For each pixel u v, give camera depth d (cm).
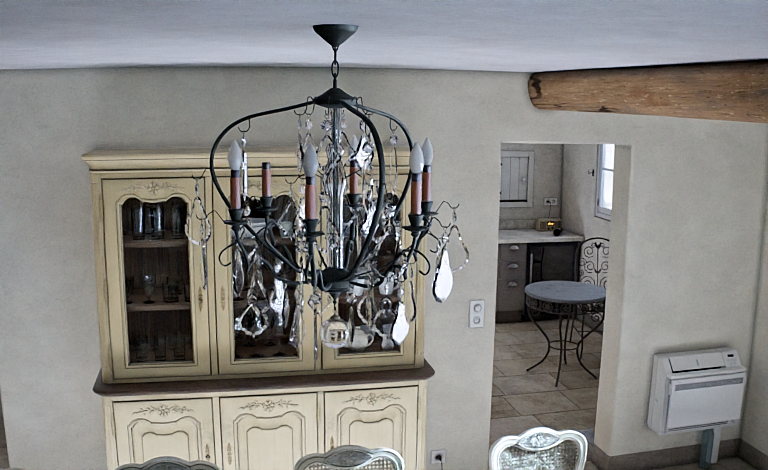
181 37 210.9
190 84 374.9
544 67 356.8
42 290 376.0
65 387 386.4
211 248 351.0
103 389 343.4
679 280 451.7
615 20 158.1
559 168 845.1
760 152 449.6
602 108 347.9
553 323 804.9
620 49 234.3
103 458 396.8
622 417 459.4
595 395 599.5
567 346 726.1
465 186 413.4
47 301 377.4
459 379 431.7
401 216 366.7
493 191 417.1
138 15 156.5
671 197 441.1
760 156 450.0
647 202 438.2
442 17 163.4
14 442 385.2
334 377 367.5
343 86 391.0
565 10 145.3
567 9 143.7
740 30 164.3
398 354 377.4
